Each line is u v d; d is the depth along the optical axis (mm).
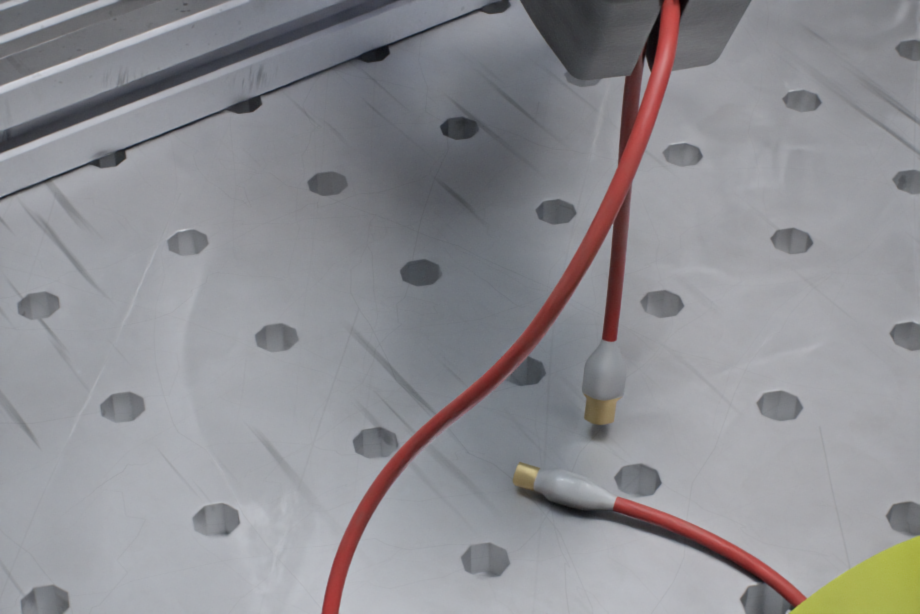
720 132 696
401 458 498
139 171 683
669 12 458
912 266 647
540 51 730
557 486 569
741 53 729
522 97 711
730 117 702
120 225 663
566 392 607
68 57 659
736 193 673
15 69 655
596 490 568
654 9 465
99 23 673
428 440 493
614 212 446
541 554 562
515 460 587
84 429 597
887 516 574
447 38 736
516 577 556
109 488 580
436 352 620
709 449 590
